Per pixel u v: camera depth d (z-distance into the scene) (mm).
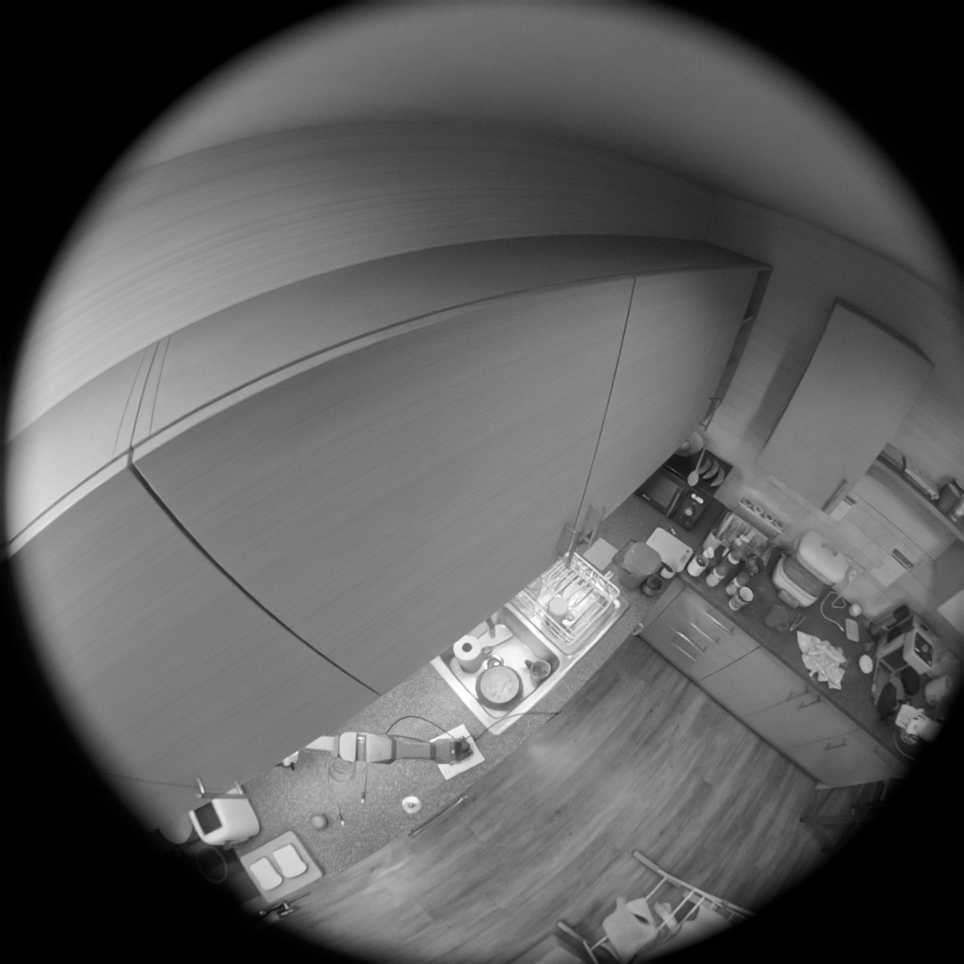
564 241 636
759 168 356
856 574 1214
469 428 393
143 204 204
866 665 1014
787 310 1089
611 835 1280
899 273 638
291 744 516
